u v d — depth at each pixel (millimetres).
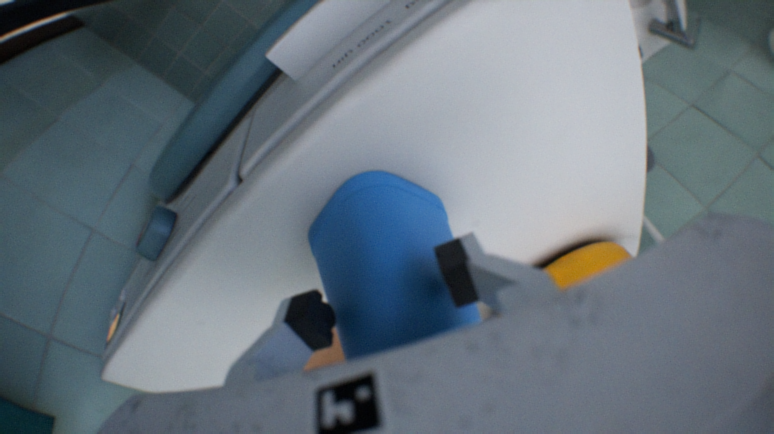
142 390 310
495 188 164
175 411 63
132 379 266
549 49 108
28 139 307
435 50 103
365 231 120
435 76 111
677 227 410
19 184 273
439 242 126
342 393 53
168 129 659
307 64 169
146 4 554
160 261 197
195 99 809
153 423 61
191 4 604
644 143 164
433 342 57
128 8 539
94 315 311
